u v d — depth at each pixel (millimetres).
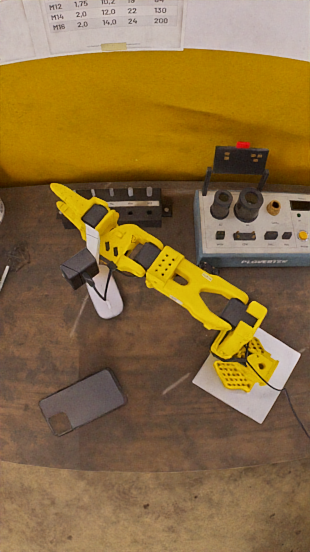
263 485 1335
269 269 765
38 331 700
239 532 1249
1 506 1238
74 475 1328
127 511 1280
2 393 650
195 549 1216
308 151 755
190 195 823
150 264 483
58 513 1254
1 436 617
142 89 594
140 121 673
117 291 716
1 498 1254
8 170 788
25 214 793
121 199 776
